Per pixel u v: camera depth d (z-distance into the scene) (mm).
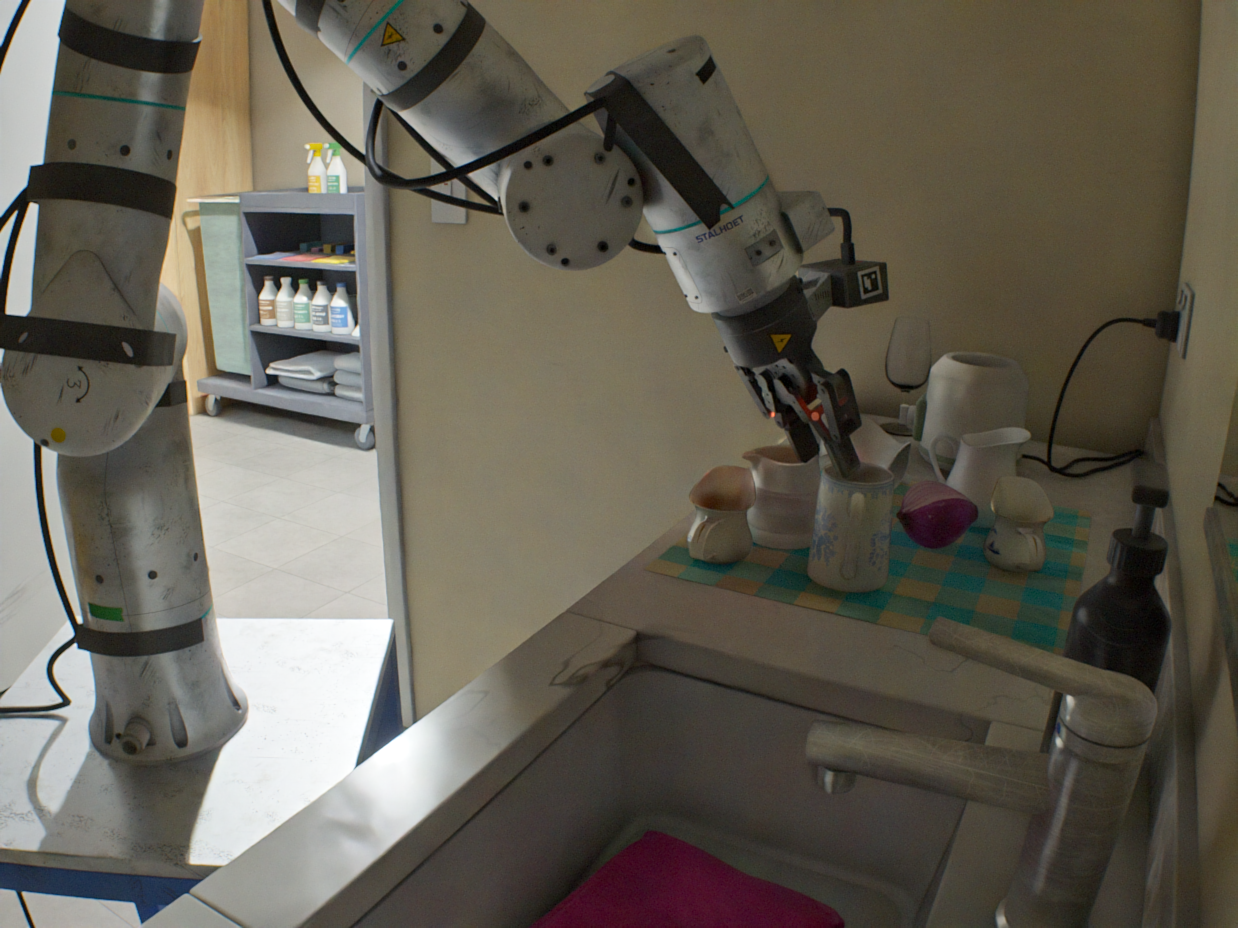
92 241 633
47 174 622
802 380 754
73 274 632
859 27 1264
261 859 499
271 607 2611
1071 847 409
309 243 4142
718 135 662
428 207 1699
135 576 771
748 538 885
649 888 666
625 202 668
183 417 806
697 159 663
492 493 1806
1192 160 1094
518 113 751
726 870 688
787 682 716
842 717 704
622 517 1681
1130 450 1244
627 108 639
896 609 804
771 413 848
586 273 1583
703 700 755
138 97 616
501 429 1755
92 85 600
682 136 655
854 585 831
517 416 1730
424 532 1919
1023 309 1267
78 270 633
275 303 4007
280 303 3944
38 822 715
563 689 682
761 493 918
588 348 1620
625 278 1551
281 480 3592
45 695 899
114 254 644
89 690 915
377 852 512
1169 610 667
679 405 1568
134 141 626
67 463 756
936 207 1287
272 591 2705
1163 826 467
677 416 1575
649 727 774
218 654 865
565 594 1789
